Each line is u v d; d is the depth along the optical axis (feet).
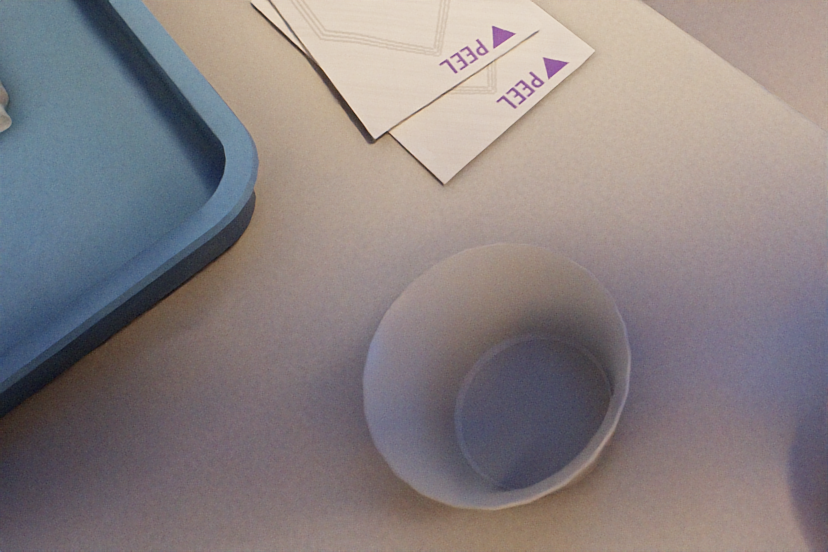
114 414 0.982
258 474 0.947
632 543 0.900
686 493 0.917
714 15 4.749
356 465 0.946
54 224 1.068
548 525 0.911
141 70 1.148
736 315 0.991
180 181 1.083
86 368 1.006
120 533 0.930
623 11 1.168
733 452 0.931
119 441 0.970
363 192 1.079
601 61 1.138
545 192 1.066
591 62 1.138
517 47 1.144
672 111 1.103
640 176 1.068
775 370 0.964
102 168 1.097
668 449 0.936
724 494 0.914
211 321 1.021
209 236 0.948
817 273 1.007
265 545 0.917
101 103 1.136
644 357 0.977
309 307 1.022
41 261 1.049
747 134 1.084
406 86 1.112
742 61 4.622
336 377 0.986
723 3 4.778
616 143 1.088
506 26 1.142
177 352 1.008
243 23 1.193
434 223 1.057
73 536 0.931
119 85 1.146
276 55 1.169
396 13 1.155
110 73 1.155
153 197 1.076
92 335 0.972
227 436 0.966
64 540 0.930
